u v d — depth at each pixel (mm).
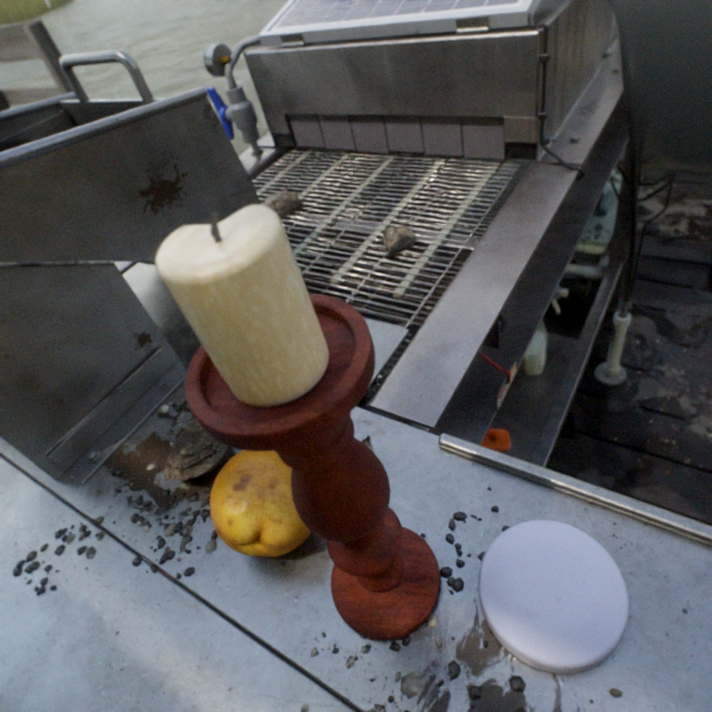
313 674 313
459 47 648
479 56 643
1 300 394
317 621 335
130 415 507
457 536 356
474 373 650
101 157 432
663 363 1518
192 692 320
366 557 277
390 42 691
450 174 1264
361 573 277
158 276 702
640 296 1734
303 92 824
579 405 1477
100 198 440
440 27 648
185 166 505
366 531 242
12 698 340
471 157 759
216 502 343
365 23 697
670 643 286
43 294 420
